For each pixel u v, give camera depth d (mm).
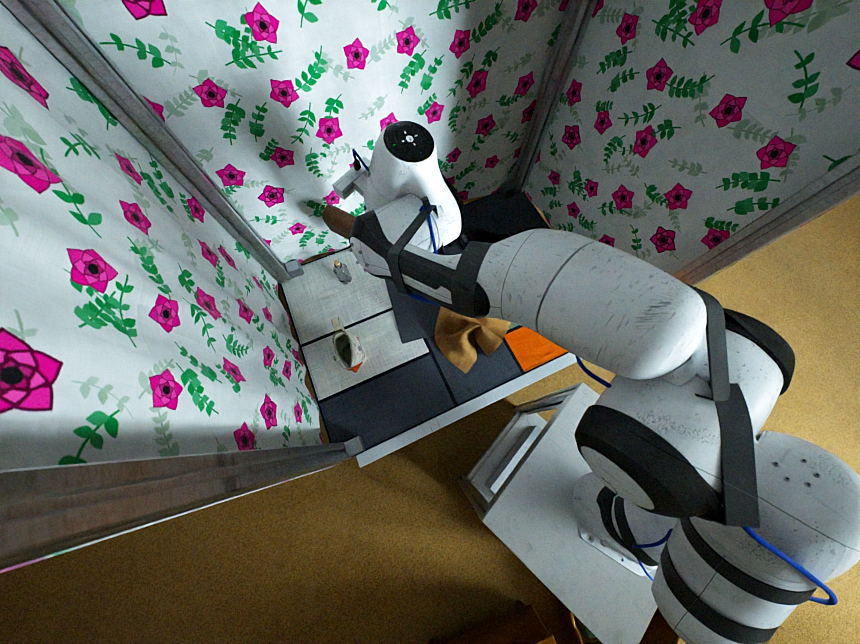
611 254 266
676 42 519
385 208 427
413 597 1214
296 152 651
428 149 403
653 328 229
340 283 937
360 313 901
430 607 1203
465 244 944
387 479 1366
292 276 933
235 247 725
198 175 564
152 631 1176
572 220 922
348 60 545
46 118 327
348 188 564
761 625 338
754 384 252
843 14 362
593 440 271
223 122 550
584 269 263
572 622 1056
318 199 778
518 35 641
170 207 515
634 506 554
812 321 1644
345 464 1388
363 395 815
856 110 378
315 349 861
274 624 1184
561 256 278
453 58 619
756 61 440
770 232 465
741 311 1665
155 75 458
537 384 1520
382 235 400
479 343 828
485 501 804
